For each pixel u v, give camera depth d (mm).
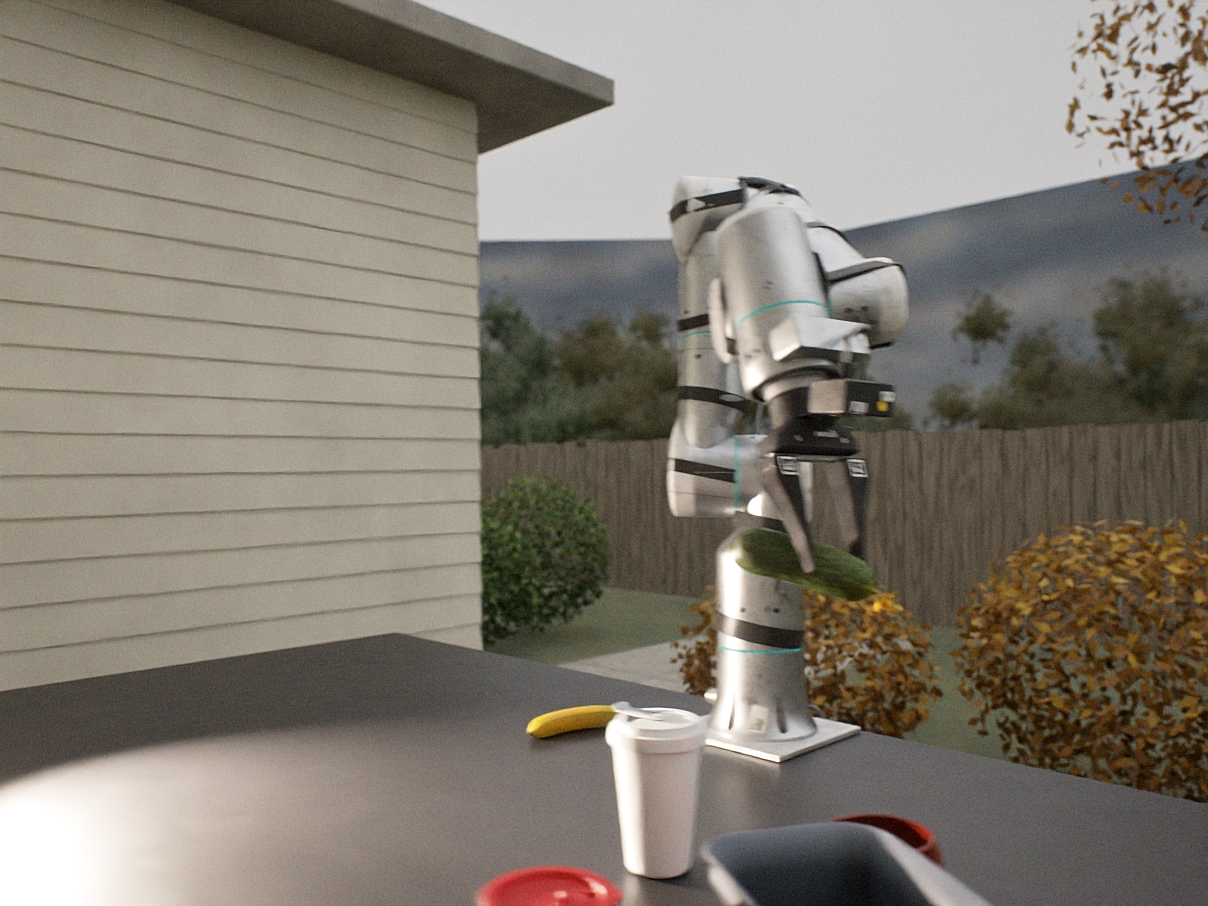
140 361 2778
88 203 2683
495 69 3328
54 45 2626
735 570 1373
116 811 1120
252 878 933
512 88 3496
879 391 919
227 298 2957
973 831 1035
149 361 2795
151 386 2793
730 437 1407
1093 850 984
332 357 3201
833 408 907
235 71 2984
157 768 1278
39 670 2587
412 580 3416
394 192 3378
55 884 926
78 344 2658
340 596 3214
